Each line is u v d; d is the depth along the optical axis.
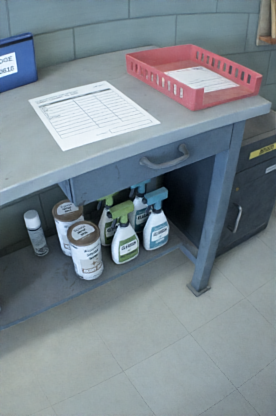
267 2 1.272
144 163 0.786
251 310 1.394
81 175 0.721
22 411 1.061
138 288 1.486
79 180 0.726
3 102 0.824
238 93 0.849
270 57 1.533
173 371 1.206
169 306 1.420
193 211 1.542
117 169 0.767
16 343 1.272
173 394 1.137
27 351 1.249
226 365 1.216
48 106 0.792
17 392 1.116
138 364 1.229
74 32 0.983
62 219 1.209
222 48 1.344
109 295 1.458
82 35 1.005
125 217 1.193
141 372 1.204
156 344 1.292
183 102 0.779
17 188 0.584
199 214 1.509
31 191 0.606
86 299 1.441
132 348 1.279
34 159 0.631
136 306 1.420
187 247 1.420
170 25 1.146
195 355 1.253
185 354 1.258
